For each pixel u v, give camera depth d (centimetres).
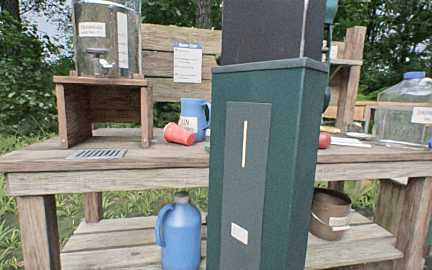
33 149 70.7
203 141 92.7
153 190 226.5
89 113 91.6
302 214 45.5
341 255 98.4
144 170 66.9
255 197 46.6
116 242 102.0
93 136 95.3
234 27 48.8
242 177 48.8
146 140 76.6
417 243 97.8
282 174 41.8
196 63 119.6
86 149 71.3
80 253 94.3
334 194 120.1
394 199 131.3
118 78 73.4
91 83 69.5
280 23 41.0
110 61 71.2
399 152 83.9
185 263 82.9
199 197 214.9
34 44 382.8
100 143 82.1
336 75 137.6
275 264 44.7
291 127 39.7
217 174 54.8
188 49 117.6
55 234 71.8
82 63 71.8
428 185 93.4
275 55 42.3
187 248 82.2
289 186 41.0
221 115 52.0
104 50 64.3
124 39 72.6
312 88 40.2
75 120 78.0
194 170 69.9
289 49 40.2
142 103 74.3
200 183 71.0
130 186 66.9
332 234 106.9
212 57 121.3
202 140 91.1
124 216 176.9
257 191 46.1
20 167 59.3
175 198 84.7
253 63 44.1
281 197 42.4
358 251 101.4
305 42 38.7
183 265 82.8
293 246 44.5
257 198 46.3
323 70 42.1
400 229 102.4
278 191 42.8
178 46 116.4
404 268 100.6
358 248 103.5
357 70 131.9
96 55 63.8
